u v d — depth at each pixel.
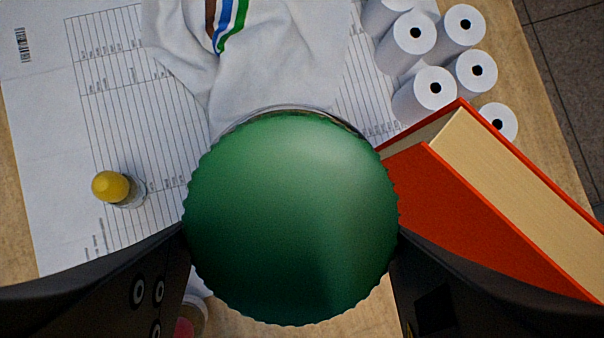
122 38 0.414
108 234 0.388
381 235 0.123
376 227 0.123
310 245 0.124
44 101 0.399
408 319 0.120
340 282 0.125
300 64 0.409
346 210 0.122
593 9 1.464
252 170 0.121
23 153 0.390
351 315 0.399
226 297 0.127
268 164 0.121
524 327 0.064
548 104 0.450
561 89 1.413
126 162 0.398
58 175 0.391
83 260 0.382
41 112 0.397
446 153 0.216
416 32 0.389
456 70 0.381
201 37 0.376
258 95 0.391
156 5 0.409
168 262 0.117
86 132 0.398
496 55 0.451
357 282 0.125
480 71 0.386
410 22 0.382
